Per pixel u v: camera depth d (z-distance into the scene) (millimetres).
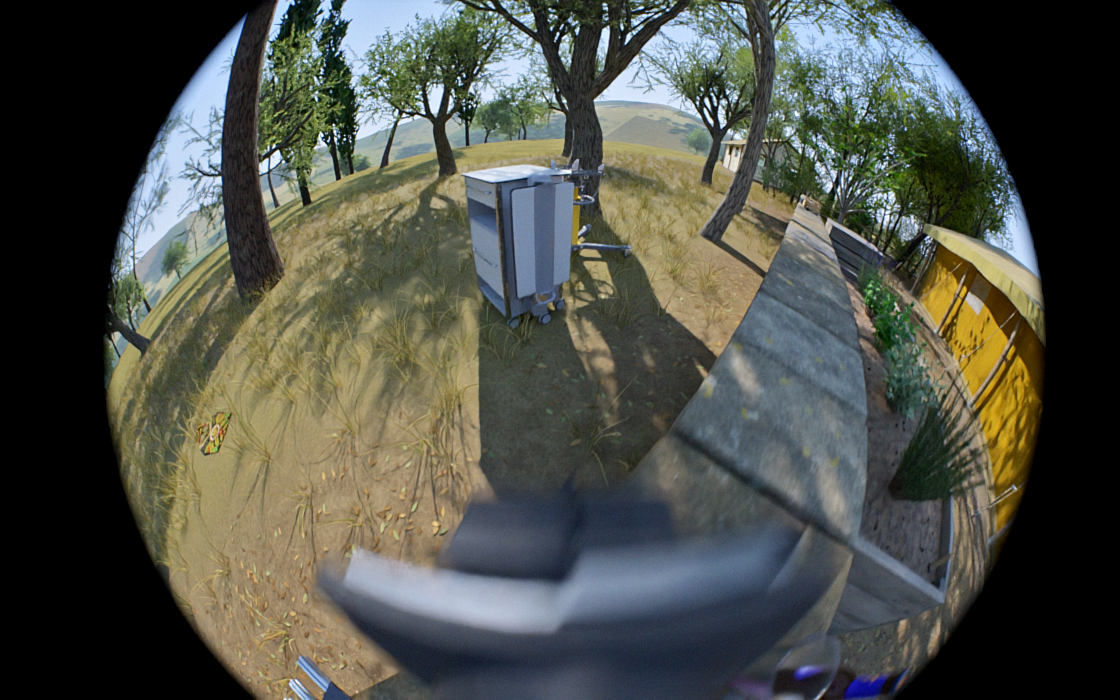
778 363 591
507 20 1560
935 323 2830
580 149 2801
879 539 335
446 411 1189
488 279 1648
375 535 794
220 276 2764
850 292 1380
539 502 61
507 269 1441
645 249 2592
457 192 4202
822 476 359
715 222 3055
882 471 478
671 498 61
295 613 402
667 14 1262
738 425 447
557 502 61
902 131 2522
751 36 1855
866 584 290
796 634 175
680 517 56
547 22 1778
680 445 420
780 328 675
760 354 588
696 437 441
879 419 622
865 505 415
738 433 435
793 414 463
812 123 6626
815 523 314
